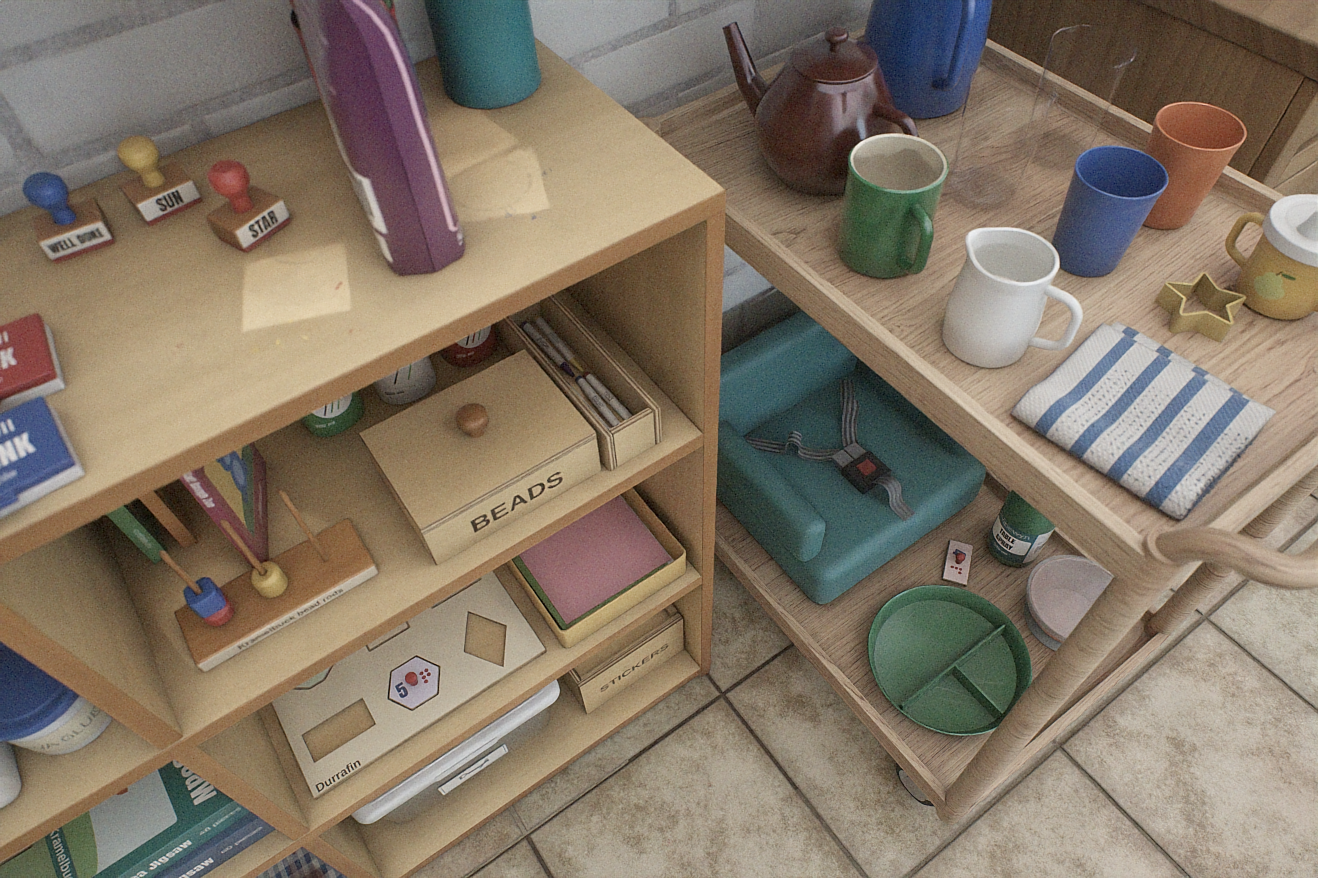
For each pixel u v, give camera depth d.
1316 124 0.897
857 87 0.773
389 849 1.148
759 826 1.182
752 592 1.257
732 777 1.222
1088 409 0.672
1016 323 0.676
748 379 1.202
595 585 1.051
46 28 0.587
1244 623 1.334
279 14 0.664
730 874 1.148
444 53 0.676
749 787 1.213
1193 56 0.890
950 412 0.683
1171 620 1.144
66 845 0.820
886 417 1.314
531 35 0.687
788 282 0.785
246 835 0.876
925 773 1.073
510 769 1.204
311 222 0.624
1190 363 0.702
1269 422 0.676
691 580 1.060
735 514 1.298
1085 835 1.162
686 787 1.216
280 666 0.711
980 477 1.256
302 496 0.812
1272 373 0.705
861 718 1.144
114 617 0.679
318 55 0.492
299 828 0.885
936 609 1.224
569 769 1.237
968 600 1.217
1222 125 0.774
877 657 1.184
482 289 0.576
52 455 0.484
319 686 0.985
